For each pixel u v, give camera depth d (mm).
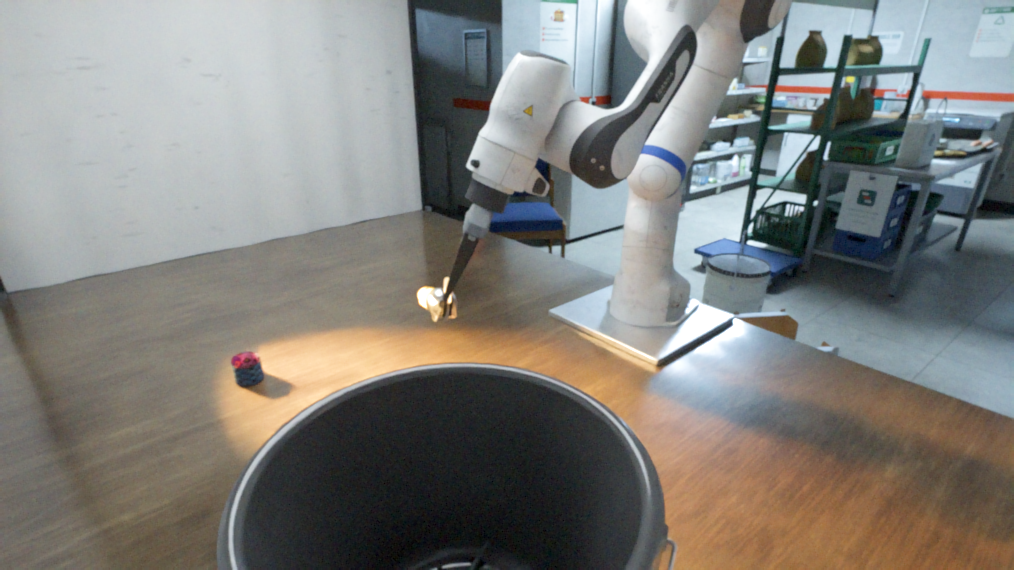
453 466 616
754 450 820
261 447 467
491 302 1321
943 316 3215
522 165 714
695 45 745
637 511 420
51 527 694
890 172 3277
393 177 2007
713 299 2931
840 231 3658
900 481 759
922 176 3158
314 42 1685
